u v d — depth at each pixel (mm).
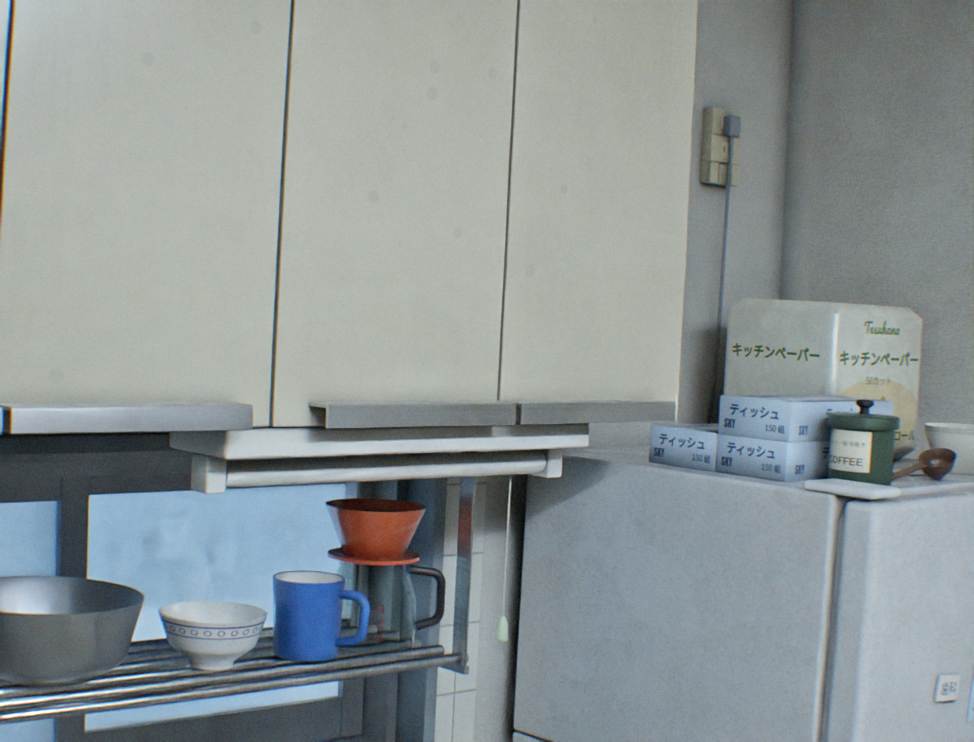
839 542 1876
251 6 1534
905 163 2469
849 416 1950
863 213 2531
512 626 2313
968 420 2386
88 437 1829
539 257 1812
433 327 1718
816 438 2019
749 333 2347
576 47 1826
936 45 2422
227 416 1515
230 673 1721
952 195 2405
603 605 2149
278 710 2175
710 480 2011
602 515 2151
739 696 1973
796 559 1909
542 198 1808
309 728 2212
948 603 1945
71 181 1424
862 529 1838
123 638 1616
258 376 1575
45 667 1559
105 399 1465
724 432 2058
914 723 1918
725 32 2525
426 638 2197
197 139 1508
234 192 1540
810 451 2014
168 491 2036
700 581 2022
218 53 1515
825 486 1878
